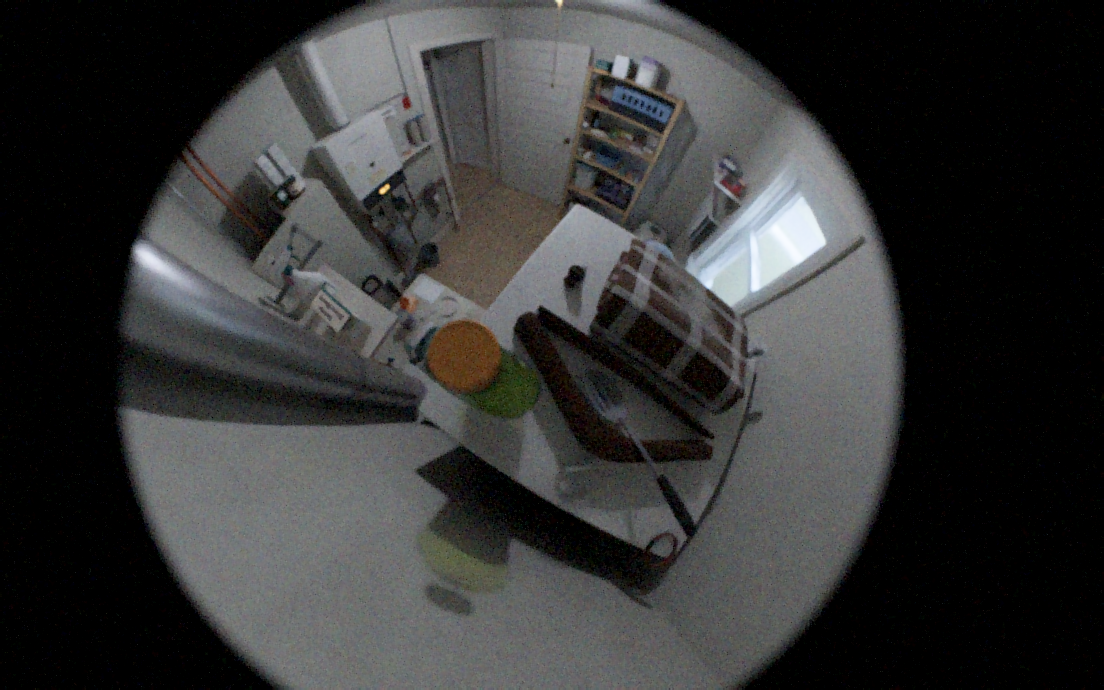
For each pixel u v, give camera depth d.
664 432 0.365
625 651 0.137
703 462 0.350
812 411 0.197
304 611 0.059
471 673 0.079
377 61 0.400
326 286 0.590
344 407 0.436
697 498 0.336
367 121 0.676
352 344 0.624
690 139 0.944
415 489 0.354
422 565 0.197
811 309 0.246
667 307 0.320
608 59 0.613
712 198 1.001
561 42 0.542
